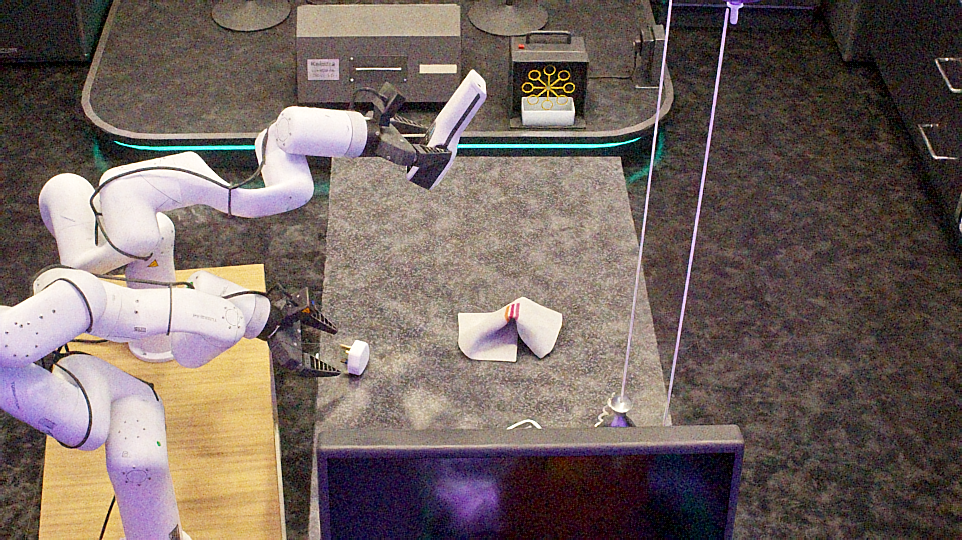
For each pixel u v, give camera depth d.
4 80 4.502
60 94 4.441
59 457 2.506
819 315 3.718
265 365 2.707
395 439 1.609
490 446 1.602
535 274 2.673
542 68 4.105
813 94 4.543
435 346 2.516
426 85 4.135
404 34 4.086
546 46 4.091
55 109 4.375
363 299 2.607
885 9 4.377
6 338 1.924
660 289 3.783
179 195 2.220
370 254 2.705
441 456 1.600
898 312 3.734
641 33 4.257
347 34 4.079
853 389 3.506
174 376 2.676
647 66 4.366
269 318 2.320
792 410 3.447
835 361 3.583
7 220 3.941
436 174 2.405
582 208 2.831
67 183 2.254
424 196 2.848
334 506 1.623
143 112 4.155
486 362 2.488
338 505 1.622
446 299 2.612
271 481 2.483
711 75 4.608
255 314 2.296
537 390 2.438
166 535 2.251
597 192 2.873
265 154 2.266
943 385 3.522
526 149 4.159
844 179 4.189
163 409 2.232
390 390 2.430
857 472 3.292
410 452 1.597
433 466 1.604
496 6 4.609
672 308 3.726
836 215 4.052
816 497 3.231
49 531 2.374
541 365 2.486
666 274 3.831
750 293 3.780
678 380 3.520
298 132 2.201
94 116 4.134
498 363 2.487
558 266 2.692
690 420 3.415
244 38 4.485
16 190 4.050
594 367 2.485
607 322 2.575
